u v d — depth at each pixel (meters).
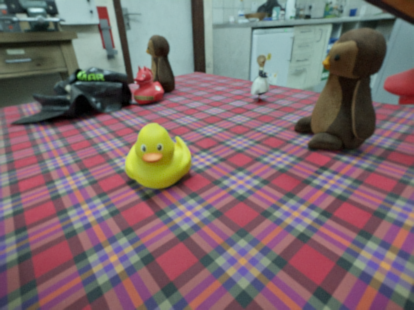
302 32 2.395
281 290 0.165
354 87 0.309
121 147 0.380
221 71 2.532
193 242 0.205
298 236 0.206
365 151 0.333
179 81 0.830
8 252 0.205
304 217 0.226
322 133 0.336
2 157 0.368
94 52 1.874
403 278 0.171
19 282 0.180
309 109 0.505
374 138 0.368
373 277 0.171
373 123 0.297
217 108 0.537
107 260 0.193
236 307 0.156
